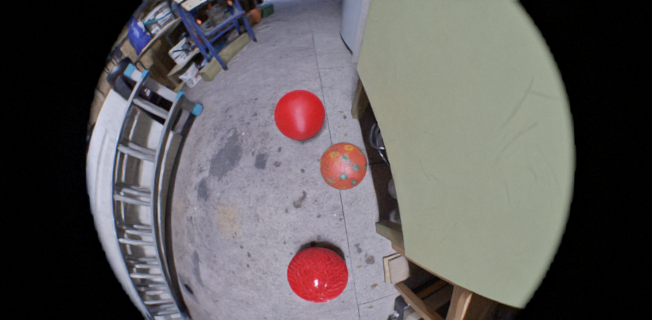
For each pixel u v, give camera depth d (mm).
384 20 179
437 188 165
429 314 162
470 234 94
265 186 565
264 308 361
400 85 217
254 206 535
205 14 585
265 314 345
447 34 79
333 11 1344
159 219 383
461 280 80
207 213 502
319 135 645
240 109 692
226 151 609
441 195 156
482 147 85
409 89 195
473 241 86
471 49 60
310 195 561
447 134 137
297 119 458
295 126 471
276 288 415
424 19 96
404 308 302
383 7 158
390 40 193
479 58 56
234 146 619
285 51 883
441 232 149
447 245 130
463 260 92
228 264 429
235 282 398
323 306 393
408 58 169
